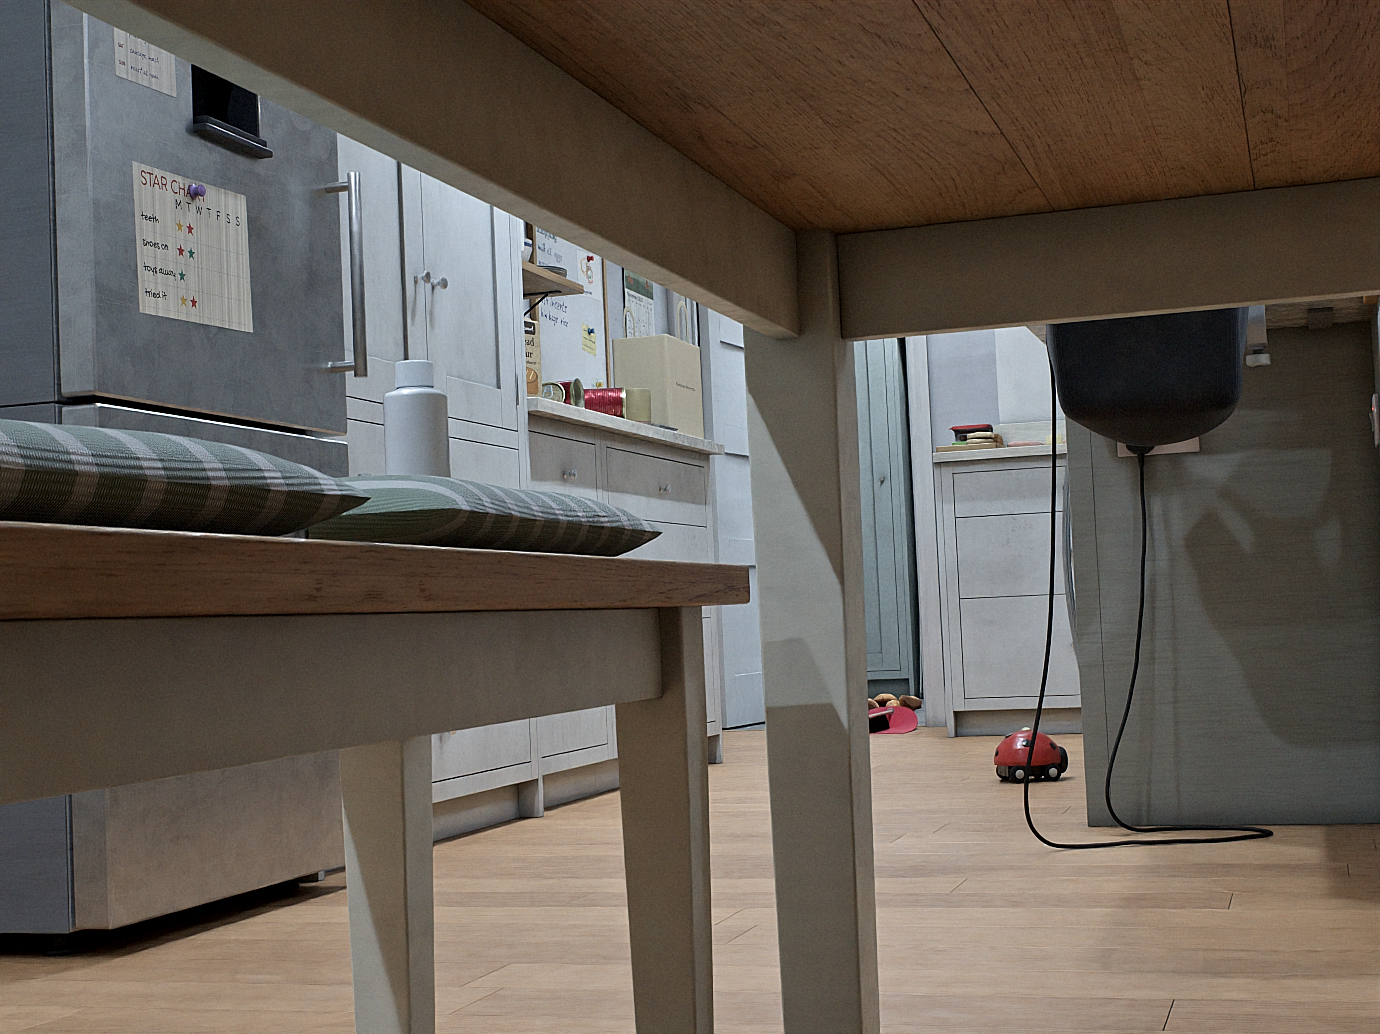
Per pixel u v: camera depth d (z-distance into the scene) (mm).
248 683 830
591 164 1087
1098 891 2722
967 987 2073
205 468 762
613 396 4810
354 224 3154
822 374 1516
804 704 1513
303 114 811
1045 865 3021
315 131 3156
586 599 1108
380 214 3610
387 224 3636
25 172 2586
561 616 1198
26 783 680
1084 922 2462
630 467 4900
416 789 1464
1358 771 3384
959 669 6165
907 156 1291
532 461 4280
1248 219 1445
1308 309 3235
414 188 3739
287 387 3020
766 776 4967
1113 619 3525
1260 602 3446
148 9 670
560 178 1039
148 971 2409
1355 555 3399
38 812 2542
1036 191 1417
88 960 2515
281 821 2924
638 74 1070
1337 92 1175
